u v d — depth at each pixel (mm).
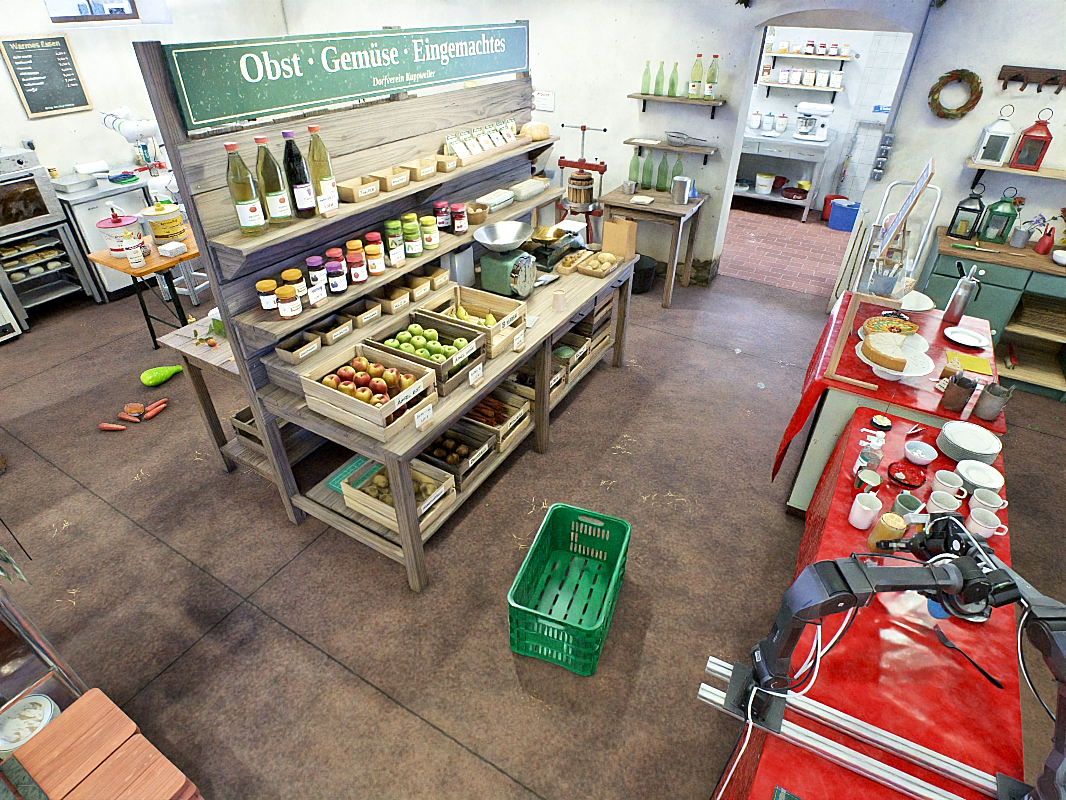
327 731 1996
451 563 2604
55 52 4403
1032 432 3409
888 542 1508
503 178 3397
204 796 1819
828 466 2468
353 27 5602
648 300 4865
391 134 2538
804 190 6669
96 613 2365
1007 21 3296
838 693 1358
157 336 4318
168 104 1737
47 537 2697
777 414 3547
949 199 3881
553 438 3344
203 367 2638
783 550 2672
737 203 7194
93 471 3081
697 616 2384
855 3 3628
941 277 3667
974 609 1106
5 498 2905
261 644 2265
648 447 3282
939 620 1519
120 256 3569
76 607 2386
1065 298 3396
